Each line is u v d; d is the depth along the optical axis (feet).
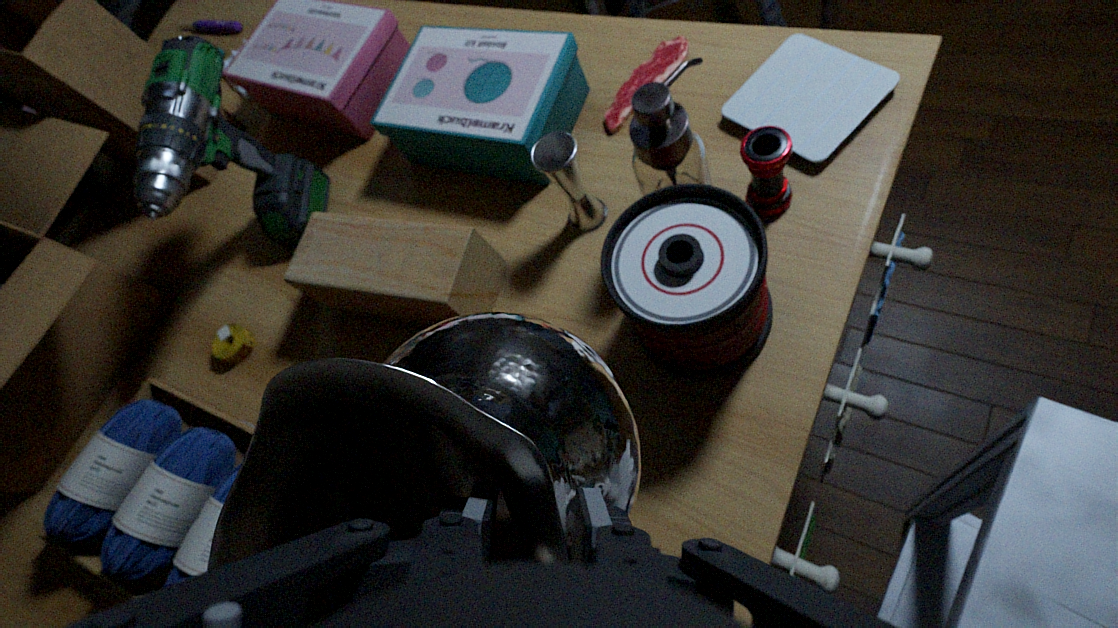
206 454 2.161
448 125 2.325
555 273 2.257
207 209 2.989
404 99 2.455
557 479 0.808
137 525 2.061
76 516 2.195
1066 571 1.650
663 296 1.646
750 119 2.202
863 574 3.793
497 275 2.267
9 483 2.494
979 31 4.995
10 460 2.472
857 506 3.941
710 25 2.495
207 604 0.327
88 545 2.387
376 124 2.451
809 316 1.914
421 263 2.087
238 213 2.912
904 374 4.161
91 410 2.648
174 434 2.374
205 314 2.714
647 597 0.176
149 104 2.128
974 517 3.361
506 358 0.877
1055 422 1.778
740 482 1.785
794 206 2.074
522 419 0.807
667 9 6.115
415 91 2.454
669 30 2.552
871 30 5.303
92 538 2.244
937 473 3.884
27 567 2.446
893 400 4.119
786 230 2.049
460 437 0.563
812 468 4.102
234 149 2.384
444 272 2.043
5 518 2.577
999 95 4.735
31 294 2.187
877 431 4.074
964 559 3.274
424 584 0.182
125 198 3.212
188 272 2.853
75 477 2.208
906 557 3.379
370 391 0.569
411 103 2.434
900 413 4.076
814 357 1.861
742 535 1.731
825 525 3.953
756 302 1.679
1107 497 1.685
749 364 1.910
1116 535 1.653
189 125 2.129
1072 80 4.617
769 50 2.358
